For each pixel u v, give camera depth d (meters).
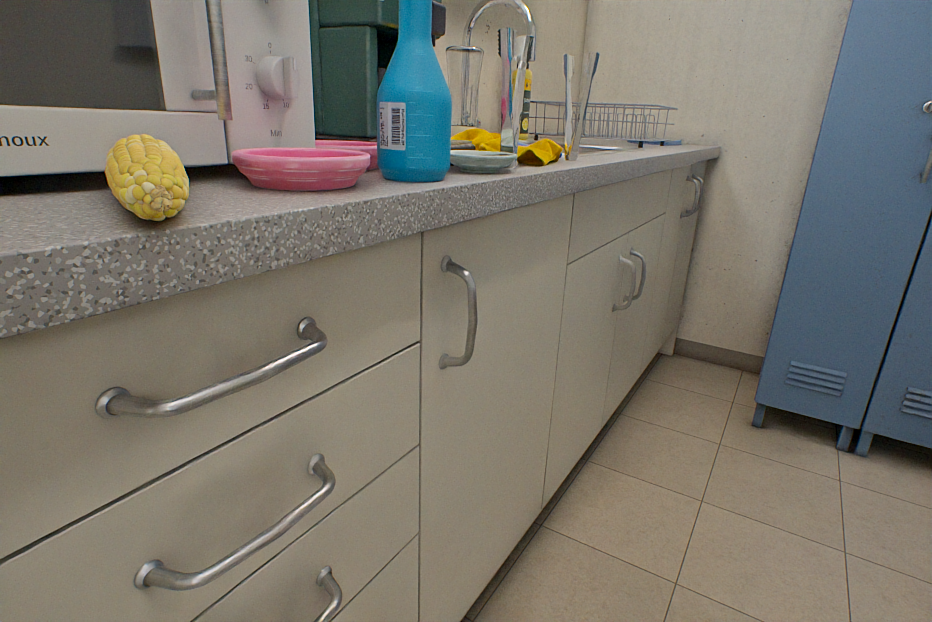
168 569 0.385
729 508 1.442
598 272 1.178
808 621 1.120
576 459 1.351
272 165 0.449
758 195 2.070
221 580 0.447
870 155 1.467
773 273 2.115
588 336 1.214
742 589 1.190
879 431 1.630
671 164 1.399
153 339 0.355
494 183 0.622
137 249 0.295
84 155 0.415
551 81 2.059
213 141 0.502
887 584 1.222
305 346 0.422
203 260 0.331
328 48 0.723
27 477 0.308
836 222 1.546
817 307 1.628
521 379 0.924
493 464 0.897
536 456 1.079
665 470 1.591
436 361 0.671
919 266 1.476
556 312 1.004
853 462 1.668
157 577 0.379
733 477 1.572
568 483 1.516
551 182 0.761
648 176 1.380
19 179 0.468
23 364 0.295
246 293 0.410
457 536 0.834
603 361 1.376
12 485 0.303
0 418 0.291
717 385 2.130
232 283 0.398
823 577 1.232
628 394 2.031
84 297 0.278
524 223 0.806
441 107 0.546
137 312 0.342
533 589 1.166
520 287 0.842
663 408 1.940
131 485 0.362
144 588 0.383
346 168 0.474
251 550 0.409
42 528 0.321
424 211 0.517
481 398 0.804
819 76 1.878
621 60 2.197
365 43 0.694
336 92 0.736
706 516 1.409
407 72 0.531
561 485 1.507
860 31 1.411
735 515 1.417
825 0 1.817
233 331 0.407
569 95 0.950
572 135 0.968
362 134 0.735
